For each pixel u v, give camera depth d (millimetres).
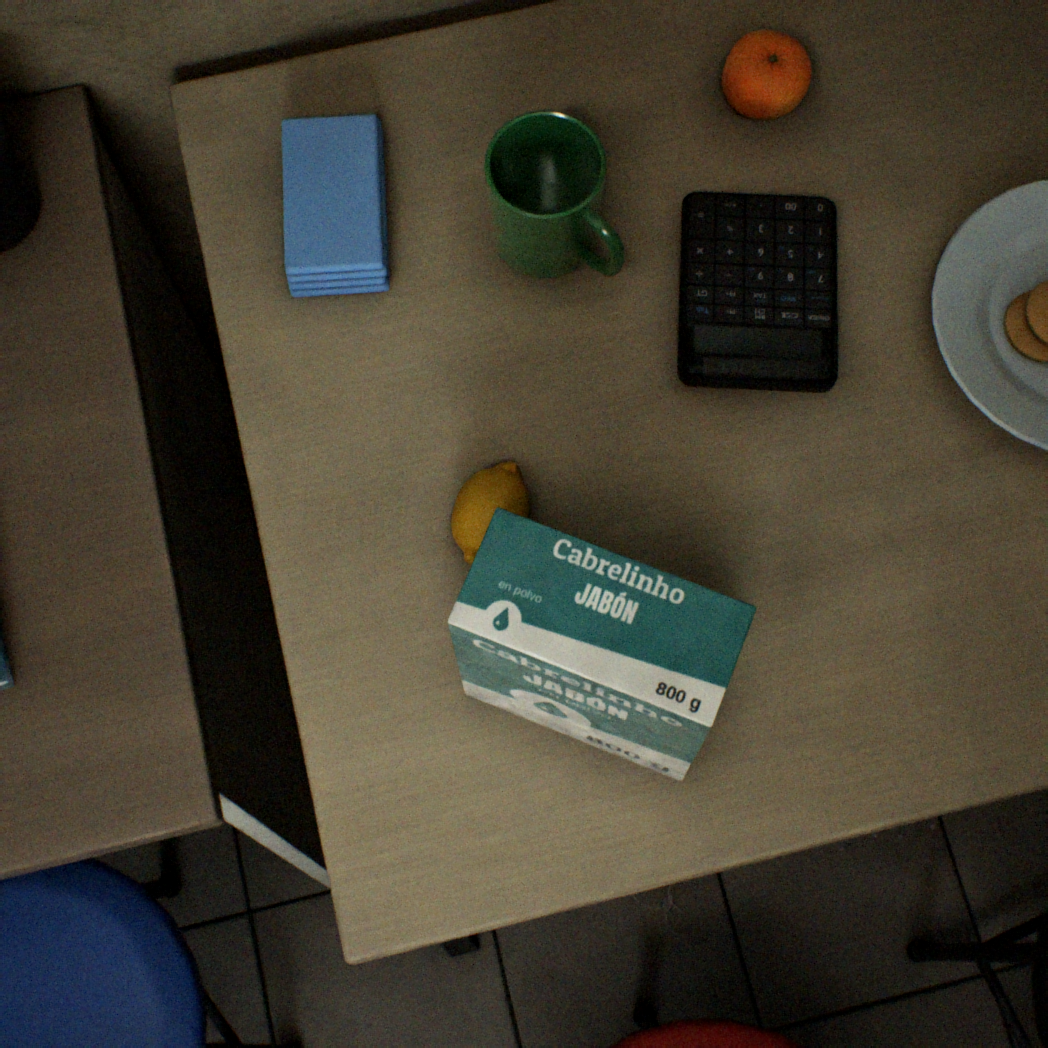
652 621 841
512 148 1072
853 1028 1662
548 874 988
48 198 1136
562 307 1106
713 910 1700
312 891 1710
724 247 1100
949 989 1673
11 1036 1238
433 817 999
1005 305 1097
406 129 1150
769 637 1033
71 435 1080
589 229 1067
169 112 1227
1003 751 1009
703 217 1109
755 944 1689
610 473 1068
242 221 1129
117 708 1023
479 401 1085
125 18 1112
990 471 1066
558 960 1686
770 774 1006
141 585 1047
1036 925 1530
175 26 1133
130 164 1280
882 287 1108
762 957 1685
